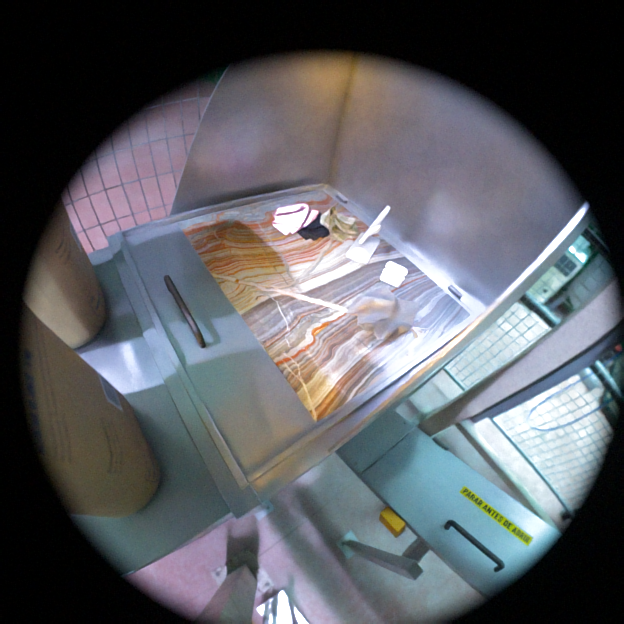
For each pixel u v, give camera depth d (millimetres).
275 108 667
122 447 299
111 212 2156
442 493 623
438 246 764
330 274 701
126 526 361
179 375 467
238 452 431
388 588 1072
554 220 496
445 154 617
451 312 701
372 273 732
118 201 2260
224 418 457
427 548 684
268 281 650
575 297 1982
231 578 867
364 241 790
